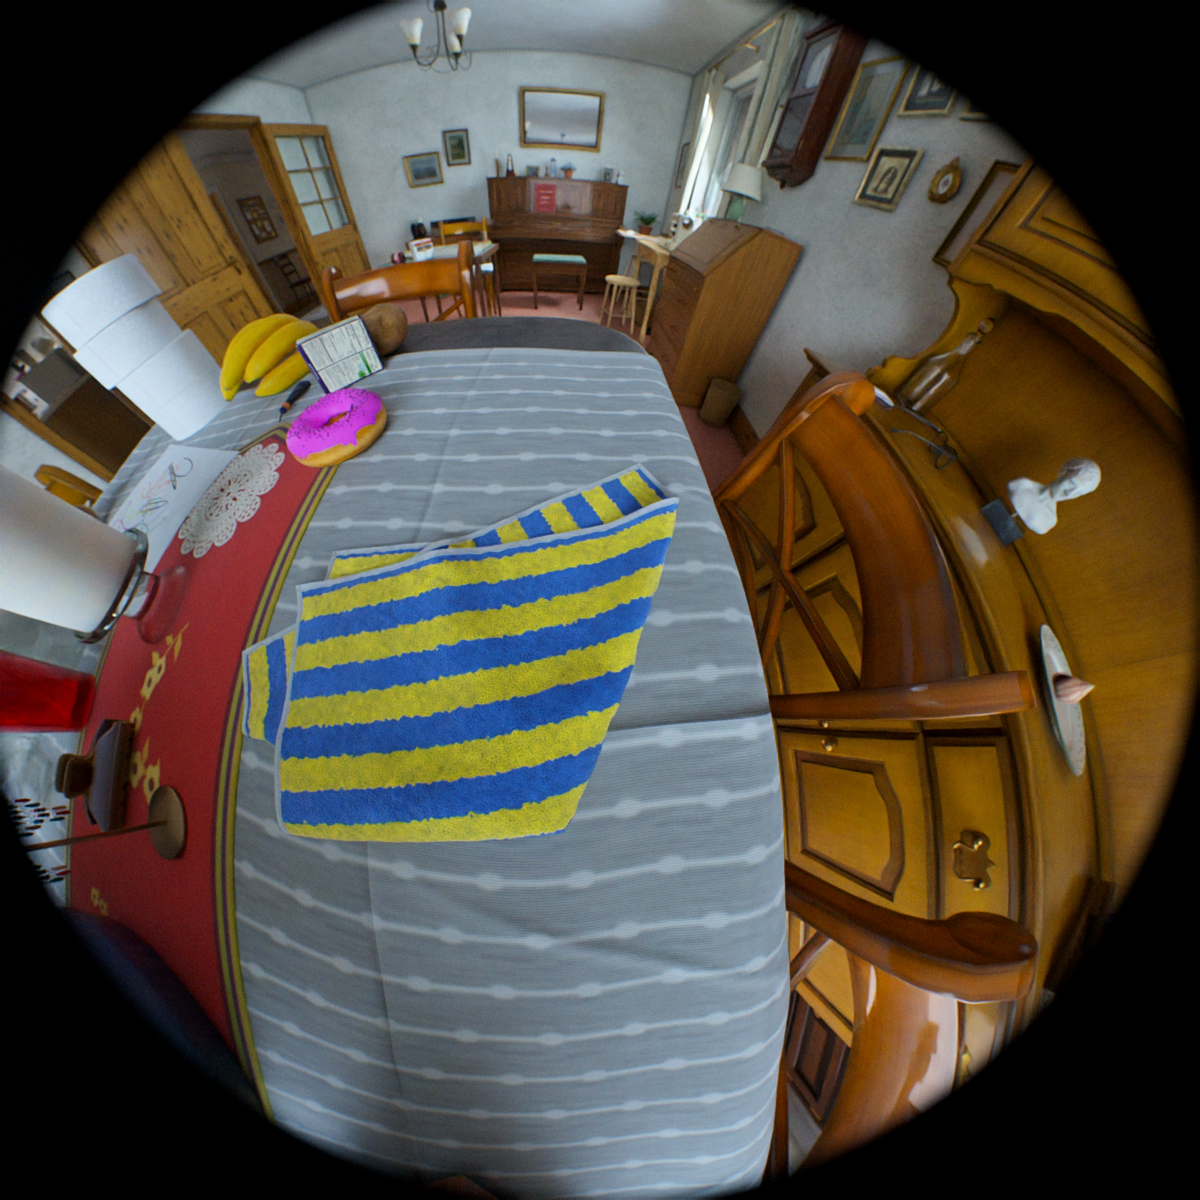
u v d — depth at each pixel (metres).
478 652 0.142
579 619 0.163
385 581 0.157
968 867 0.157
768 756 0.136
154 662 0.106
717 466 1.368
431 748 0.121
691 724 0.142
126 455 0.800
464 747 0.122
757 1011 0.065
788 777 0.599
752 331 1.100
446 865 0.104
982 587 0.226
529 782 0.117
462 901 0.097
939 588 0.150
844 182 0.385
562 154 1.305
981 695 0.095
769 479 0.721
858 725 0.428
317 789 0.098
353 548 0.170
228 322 0.864
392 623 0.146
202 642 0.123
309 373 0.273
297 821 0.088
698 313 1.051
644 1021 0.071
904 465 0.330
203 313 0.683
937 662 0.133
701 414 1.526
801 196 0.571
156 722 0.091
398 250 1.907
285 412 0.222
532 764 0.121
